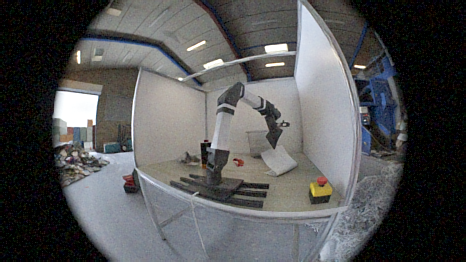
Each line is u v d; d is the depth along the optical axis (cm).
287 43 558.5
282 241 68.0
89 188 91.1
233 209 33.2
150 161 84.1
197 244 71.8
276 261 45.5
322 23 18.3
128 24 242.5
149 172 63.0
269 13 381.4
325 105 42.8
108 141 571.0
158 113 95.1
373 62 244.9
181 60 779.2
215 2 330.9
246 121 140.9
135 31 324.1
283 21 411.2
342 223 37.6
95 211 54.5
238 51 689.3
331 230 18.3
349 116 22.6
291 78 114.4
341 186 24.4
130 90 758.9
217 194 37.9
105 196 98.3
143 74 75.3
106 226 45.8
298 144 114.9
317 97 53.0
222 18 452.7
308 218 24.0
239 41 629.9
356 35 235.8
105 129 547.8
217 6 367.0
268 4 323.1
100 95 477.5
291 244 60.4
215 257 56.9
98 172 177.2
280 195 36.8
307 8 19.9
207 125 164.4
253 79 1030.5
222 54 737.9
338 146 31.3
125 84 696.7
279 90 123.3
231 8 380.8
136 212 97.7
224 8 381.7
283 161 64.7
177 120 117.8
